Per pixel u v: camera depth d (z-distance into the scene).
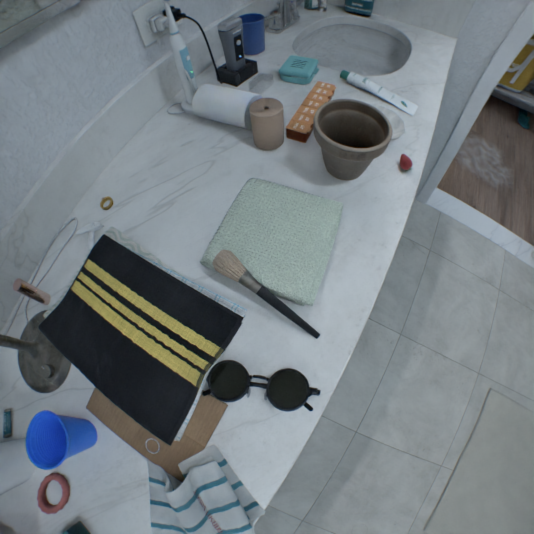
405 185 0.456
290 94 0.549
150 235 0.443
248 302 0.398
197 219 0.448
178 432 0.331
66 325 0.380
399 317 1.247
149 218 0.454
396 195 0.449
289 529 0.942
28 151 0.345
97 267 0.419
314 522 0.950
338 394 1.148
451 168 1.533
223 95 0.461
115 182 0.489
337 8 0.746
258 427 0.341
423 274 1.310
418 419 1.084
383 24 0.704
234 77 0.542
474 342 1.180
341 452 1.061
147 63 0.469
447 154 1.096
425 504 0.938
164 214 0.455
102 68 0.388
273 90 0.556
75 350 0.369
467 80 0.772
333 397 1.145
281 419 0.343
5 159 0.318
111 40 0.371
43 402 0.351
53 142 0.381
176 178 0.480
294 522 0.954
